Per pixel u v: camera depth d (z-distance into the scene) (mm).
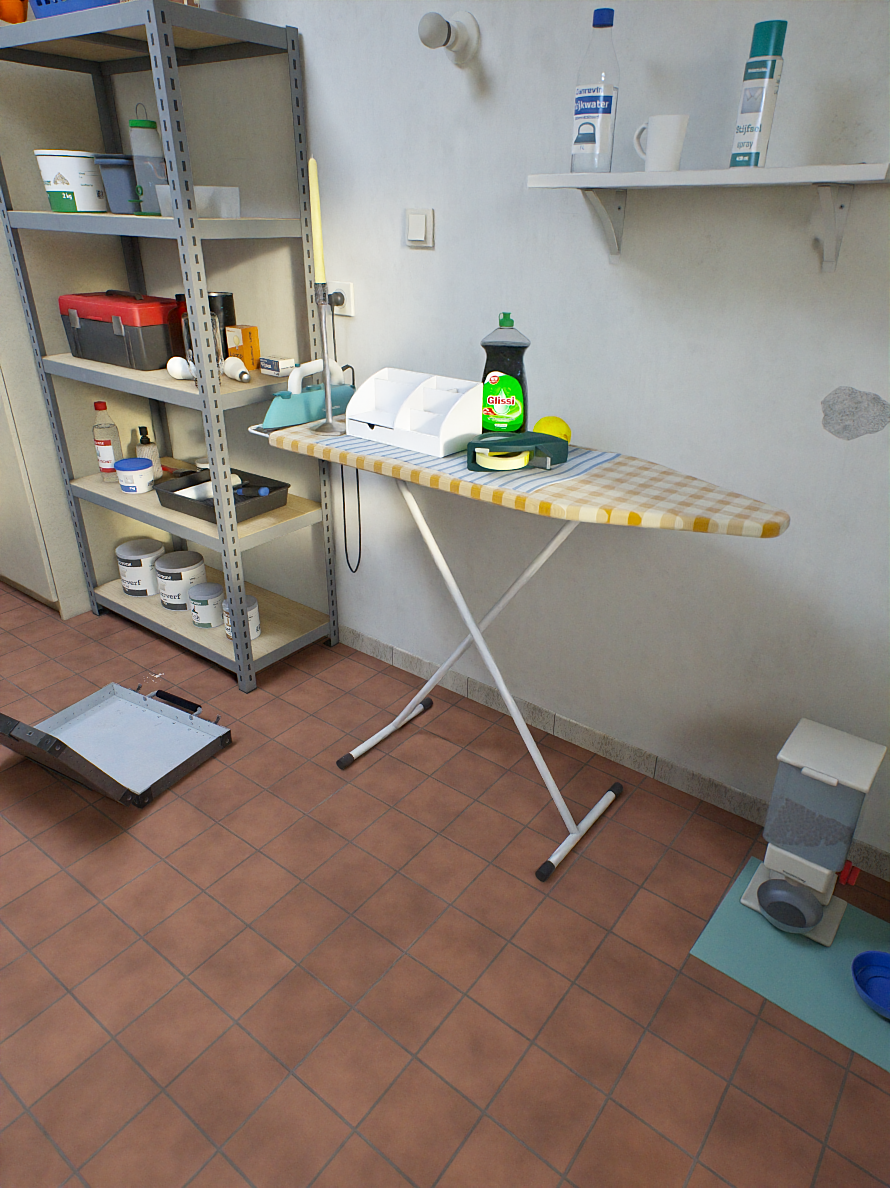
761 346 1544
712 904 1700
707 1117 1312
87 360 2441
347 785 2034
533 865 1793
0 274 2374
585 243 1689
